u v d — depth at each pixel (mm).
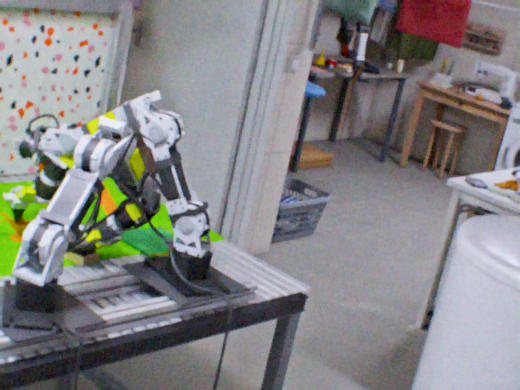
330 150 7754
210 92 4878
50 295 1862
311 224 5514
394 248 5658
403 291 4995
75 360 1857
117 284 2147
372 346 4247
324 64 7062
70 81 2841
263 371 3802
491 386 2196
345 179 6965
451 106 7885
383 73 7289
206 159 4940
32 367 1778
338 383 3833
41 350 1833
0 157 2751
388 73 7348
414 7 5923
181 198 2148
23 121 2766
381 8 7625
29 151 2236
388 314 4647
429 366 2387
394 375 4006
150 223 2213
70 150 2192
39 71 2743
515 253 2255
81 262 2267
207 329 2138
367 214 6222
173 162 2143
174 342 2070
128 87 5352
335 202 6336
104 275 2150
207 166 4939
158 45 5139
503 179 4528
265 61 4635
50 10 2693
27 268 1880
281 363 2493
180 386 3545
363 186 6881
